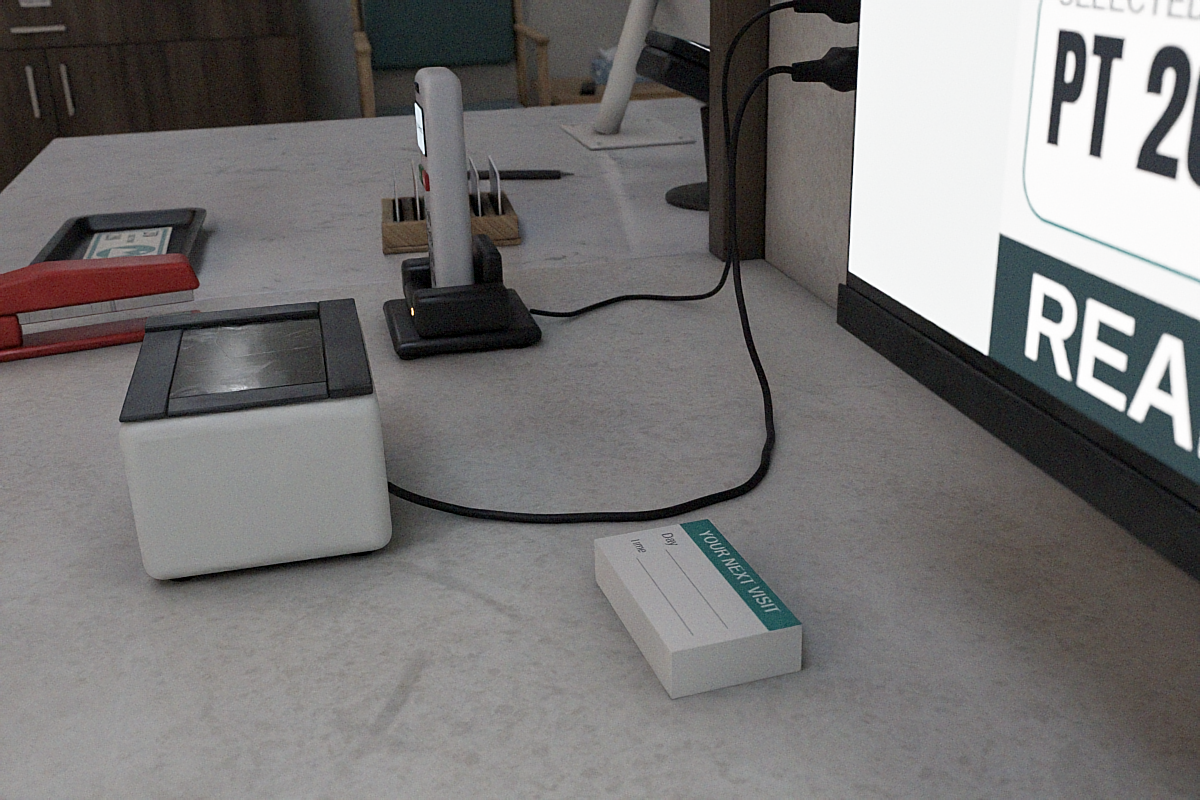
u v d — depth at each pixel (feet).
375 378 2.459
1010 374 1.069
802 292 2.921
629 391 2.354
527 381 2.420
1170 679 1.445
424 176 2.516
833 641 1.539
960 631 1.552
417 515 1.893
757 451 2.079
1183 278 0.840
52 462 2.119
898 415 2.207
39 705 1.460
